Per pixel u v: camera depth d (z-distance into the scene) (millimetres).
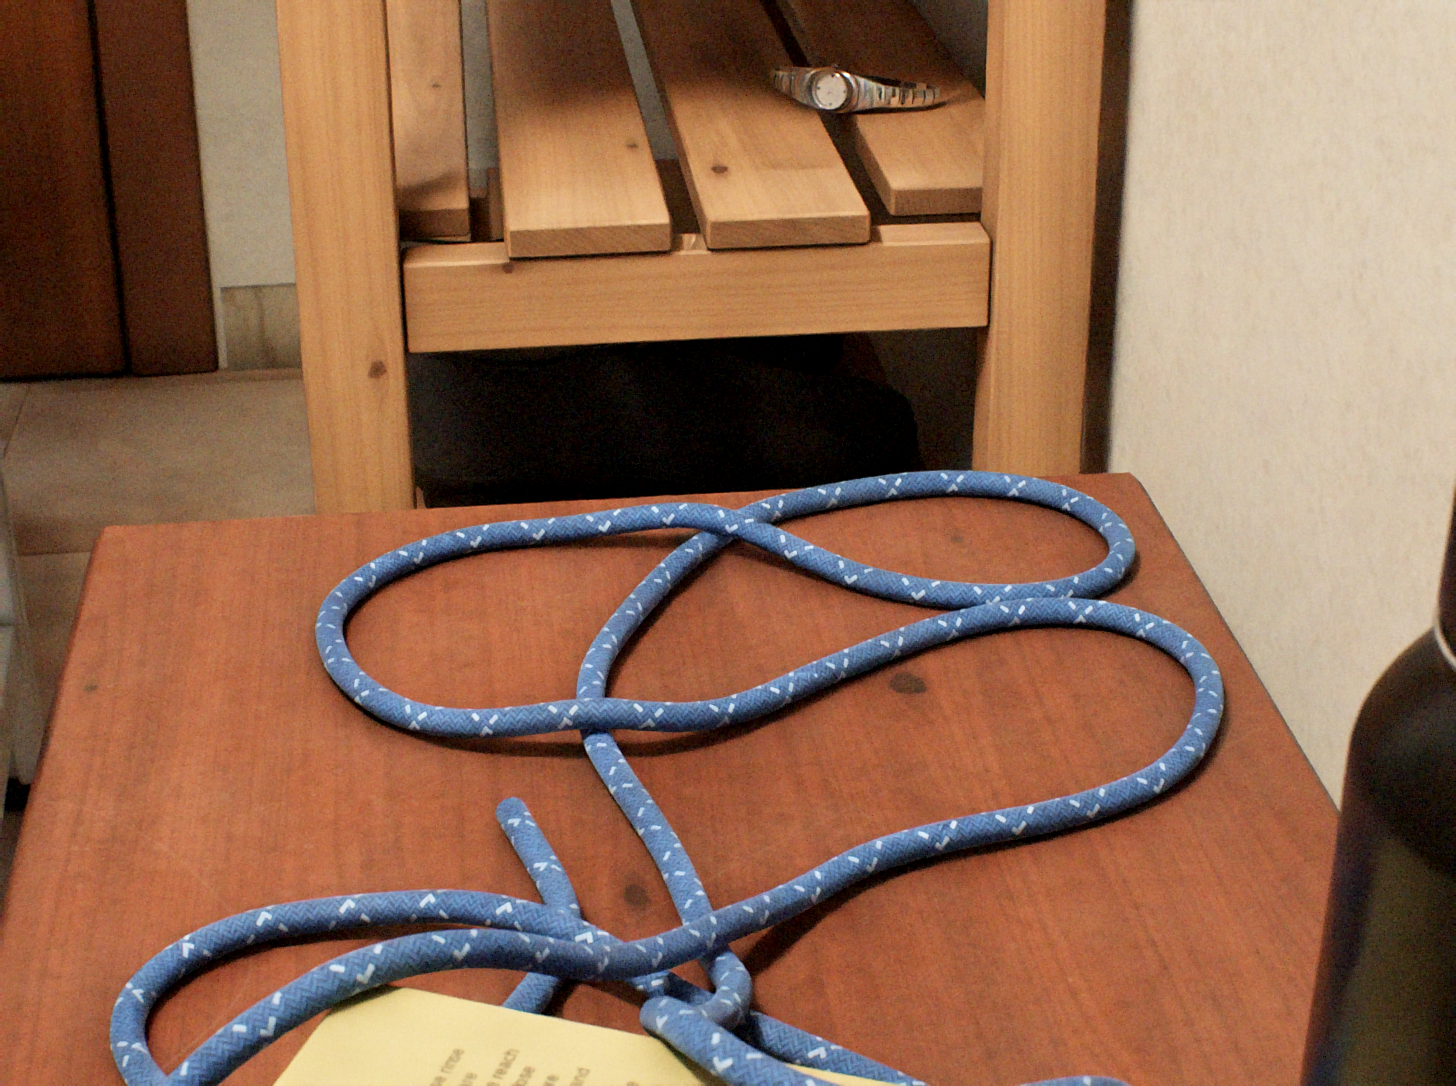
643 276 941
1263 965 629
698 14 1209
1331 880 393
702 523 836
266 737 736
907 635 774
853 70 1115
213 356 2209
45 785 712
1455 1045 361
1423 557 667
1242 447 828
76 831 690
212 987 624
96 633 795
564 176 978
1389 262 679
